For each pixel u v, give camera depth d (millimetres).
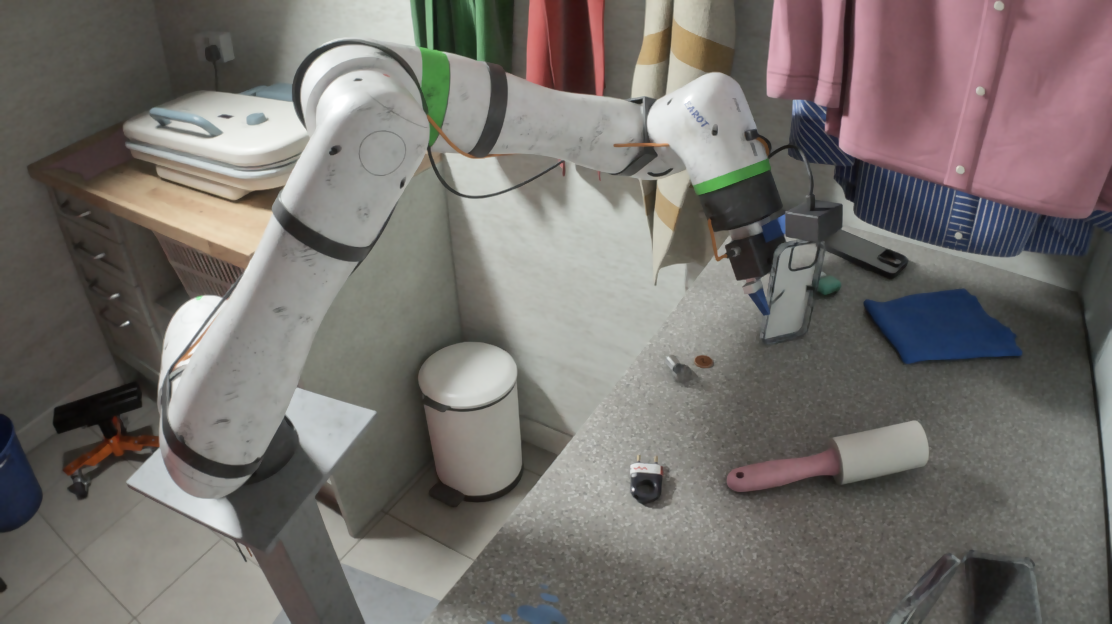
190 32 1919
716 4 1021
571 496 723
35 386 1934
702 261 1325
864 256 1100
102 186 1534
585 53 1303
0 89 1587
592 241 1548
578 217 1534
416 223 1631
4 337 1798
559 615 604
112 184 1539
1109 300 854
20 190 1737
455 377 1691
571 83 1348
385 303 1612
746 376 876
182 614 1519
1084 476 696
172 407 700
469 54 1313
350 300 1502
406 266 1643
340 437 1022
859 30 675
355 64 670
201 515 889
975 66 630
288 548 1052
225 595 1578
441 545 1734
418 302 1725
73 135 1849
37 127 1730
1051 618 552
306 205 619
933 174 716
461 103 792
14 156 1689
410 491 1884
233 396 672
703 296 1027
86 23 1762
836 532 669
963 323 941
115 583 1572
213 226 1317
